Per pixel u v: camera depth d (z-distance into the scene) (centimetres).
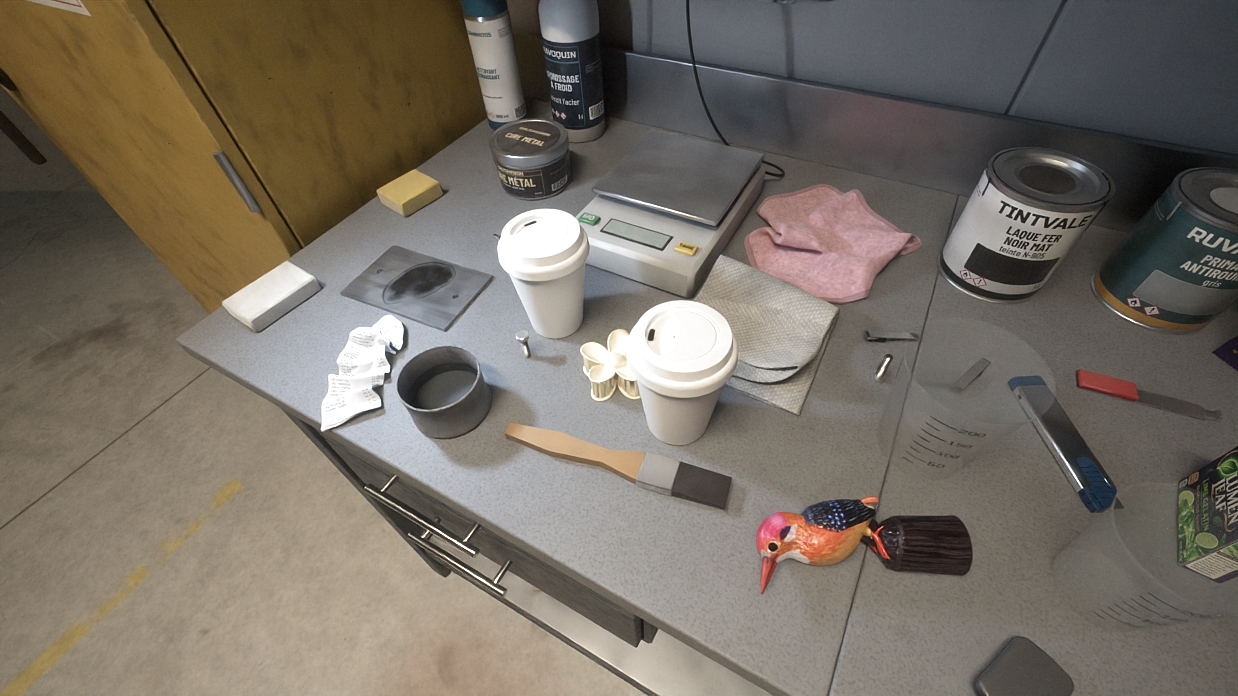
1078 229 52.5
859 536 40.7
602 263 65.4
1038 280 57.6
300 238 74.5
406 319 62.7
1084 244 66.1
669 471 47.3
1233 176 52.5
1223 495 40.1
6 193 257.6
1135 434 49.0
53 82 73.0
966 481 46.8
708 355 41.1
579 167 82.7
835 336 58.2
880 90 71.2
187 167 70.5
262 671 119.8
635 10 79.8
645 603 41.4
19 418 168.9
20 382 178.7
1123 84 59.1
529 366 57.3
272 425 163.0
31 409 171.1
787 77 75.1
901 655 38.4
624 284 65.0
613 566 43.4
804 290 59.7
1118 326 57.4
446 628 123.9
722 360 40.8
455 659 119.7
